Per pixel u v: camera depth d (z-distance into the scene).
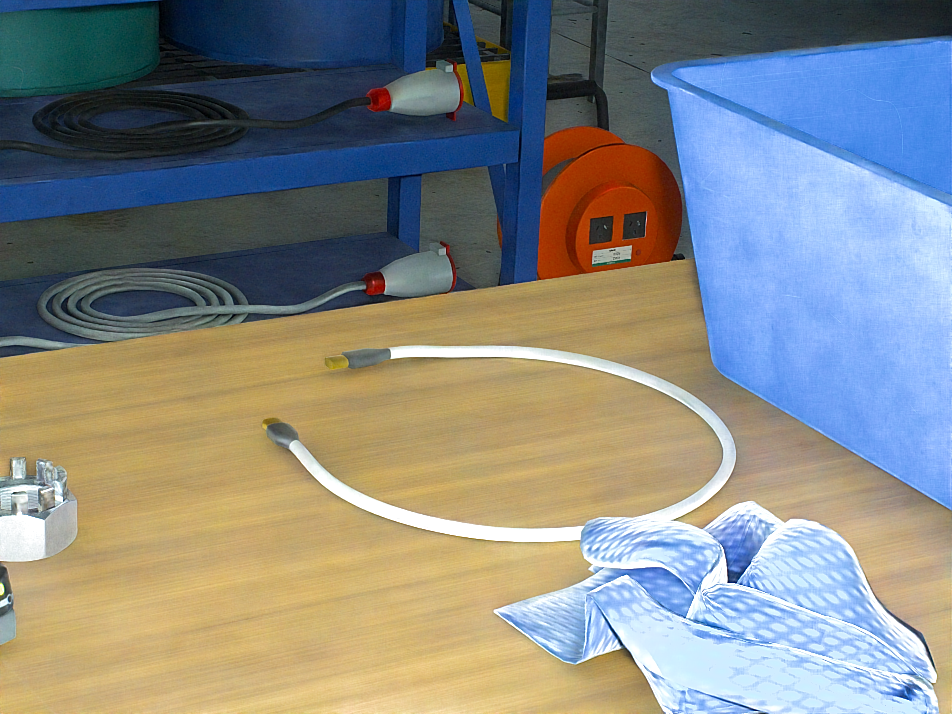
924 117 1.423
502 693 1.006
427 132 3.340
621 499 1.197
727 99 1.352
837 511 1.194
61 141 3.209
